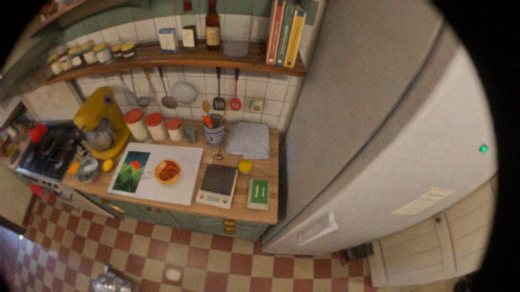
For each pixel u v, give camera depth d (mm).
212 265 1529
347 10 354
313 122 676
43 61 670
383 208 483
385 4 197
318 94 632
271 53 537
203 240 1641
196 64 593
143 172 936
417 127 204
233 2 548
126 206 1158
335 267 1532
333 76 499
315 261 1567
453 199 380
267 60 564
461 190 323
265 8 559
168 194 880
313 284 1455
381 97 279
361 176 350
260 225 1085
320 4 498
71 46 646
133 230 1634
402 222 601
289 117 1070
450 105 147
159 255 1537
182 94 920
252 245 1639
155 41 704
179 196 878
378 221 598
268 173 993
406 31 172
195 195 908
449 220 695
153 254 1536
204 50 627
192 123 1162
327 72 545
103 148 929
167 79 911
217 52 617
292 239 953
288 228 854
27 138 1064
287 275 1502
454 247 607
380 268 1321
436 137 206
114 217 1682
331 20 472
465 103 128
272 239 1185
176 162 903
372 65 296
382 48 251
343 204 480
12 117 788
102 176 932
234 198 910
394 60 225
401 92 223
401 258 1104
